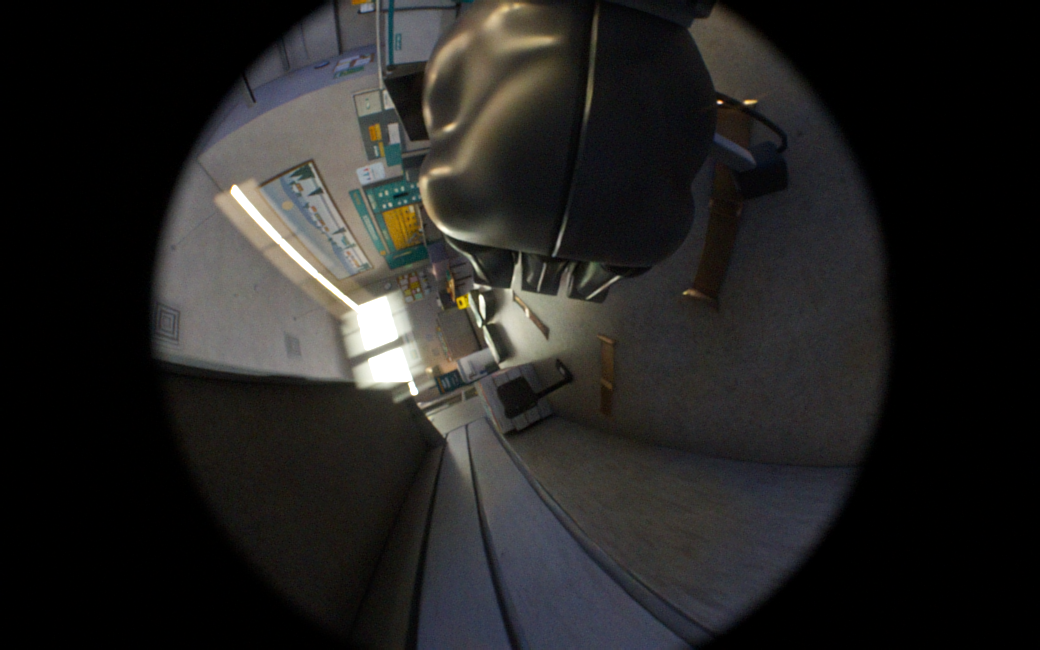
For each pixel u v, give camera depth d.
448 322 7.054
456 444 0.546
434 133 0.051
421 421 0.602
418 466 0.432
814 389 0.059
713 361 0.129
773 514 0.051
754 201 0.073
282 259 3.551
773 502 0.058
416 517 0.224
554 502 0.203
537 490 0.239
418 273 7.743
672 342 0.160
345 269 5.658
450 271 4.668
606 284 0.098
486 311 0.610
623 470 0.194
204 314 1.152
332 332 5.684
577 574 0.092
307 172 2.483
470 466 0.370
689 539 0.079
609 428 0.288
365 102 2.042
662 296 0.157
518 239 0.054
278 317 3.124
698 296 0.125
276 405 0.122
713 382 0.132
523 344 0.504
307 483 0.115
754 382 0.100
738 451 0.113
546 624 0.057
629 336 0.205
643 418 0.217
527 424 0.461
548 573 0.101
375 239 5.288
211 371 0.055
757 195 0.058
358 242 5.031
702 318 0.130
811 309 0.059
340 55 1.784
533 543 0.139
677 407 0.170
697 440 0.153
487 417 0.776
